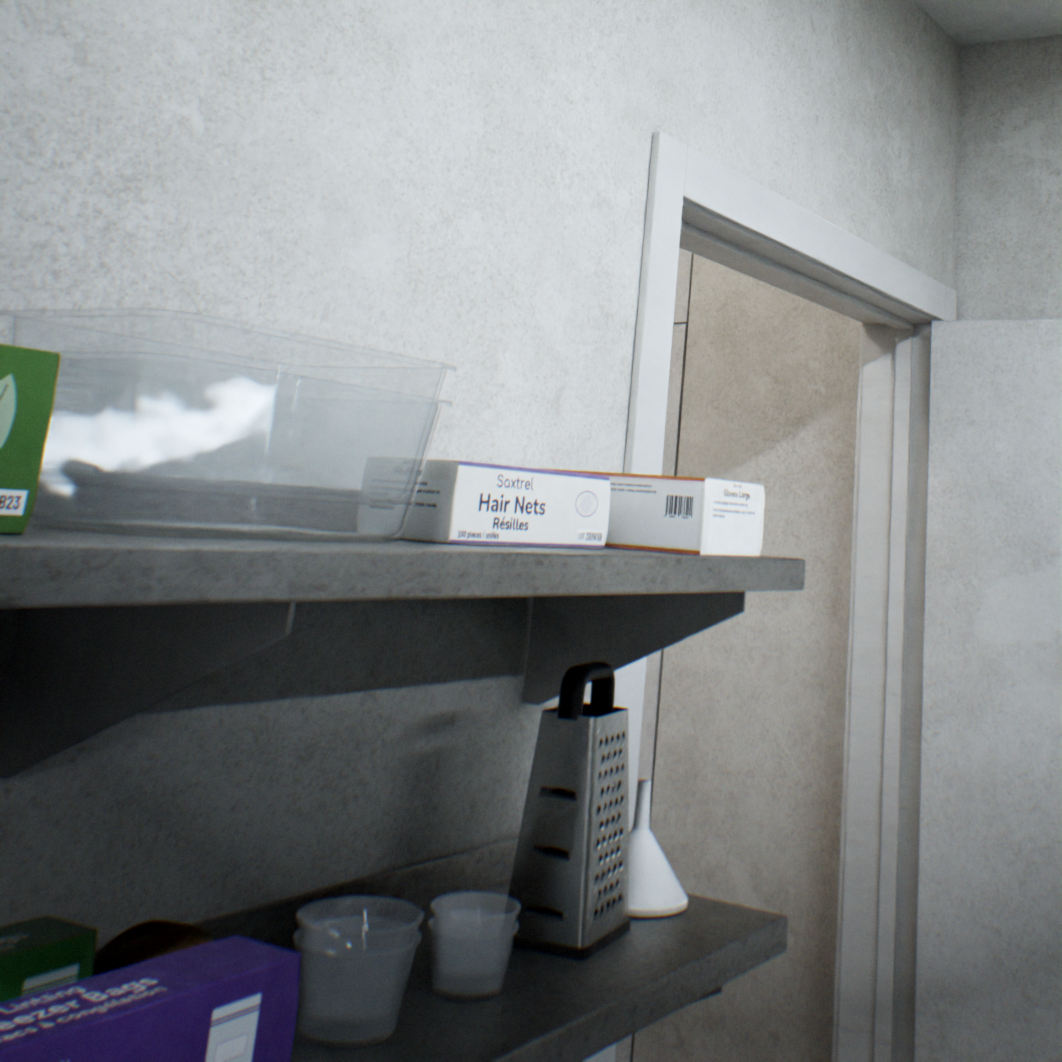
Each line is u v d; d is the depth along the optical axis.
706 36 1.840
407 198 1.285
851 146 2.263
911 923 2.287
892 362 2.590
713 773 2.684
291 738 1.110
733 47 1.909
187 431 1.043
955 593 2.359
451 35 1.361
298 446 1.141
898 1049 2.241
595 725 1.163
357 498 1.181
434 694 1.265
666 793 2.719
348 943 1.097
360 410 1.209
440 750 1.266
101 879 0.950
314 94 1.189
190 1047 0.741
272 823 1.086
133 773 0.979
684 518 1.213
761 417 2.855
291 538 0.902
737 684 2.712
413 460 1.052
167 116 1.049
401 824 1.214
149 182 1.030
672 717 2.759
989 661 2.299
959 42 2.806
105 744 0.961
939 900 2.229
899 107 2.479
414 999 0.985
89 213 0.983
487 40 1.413
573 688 1.175
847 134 2.252
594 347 1.544
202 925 1.007
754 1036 2.503
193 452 1.047
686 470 2.904
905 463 2.509
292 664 1.117
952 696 2.312
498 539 1.057
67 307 0.961
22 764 0.867
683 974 1.097
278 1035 0.795
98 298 0.984
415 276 1.286
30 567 0.629
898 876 2.319
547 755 1.164
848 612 2.645
